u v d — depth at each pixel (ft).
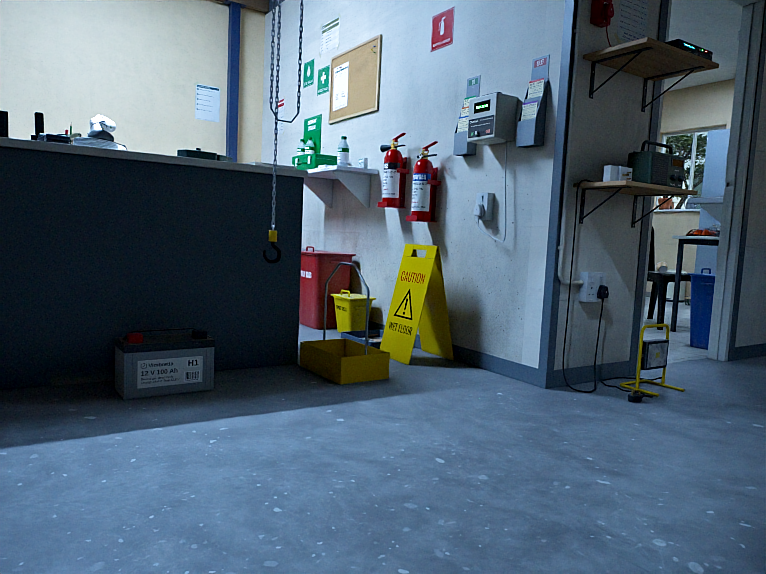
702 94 22.787
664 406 7.771
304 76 14.999
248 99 17.194
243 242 8.532
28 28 14.105
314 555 3.794
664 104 24.101
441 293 9.832
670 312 19.204
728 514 4.672
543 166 8.398
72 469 4.927
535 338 8.560
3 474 4.768
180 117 16.213
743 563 3.948
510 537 4.146
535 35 8.497
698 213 22.969
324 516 4.322
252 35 17.063
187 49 16.127
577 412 7.302
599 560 3.899
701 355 11.644
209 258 8.287
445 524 4.289
